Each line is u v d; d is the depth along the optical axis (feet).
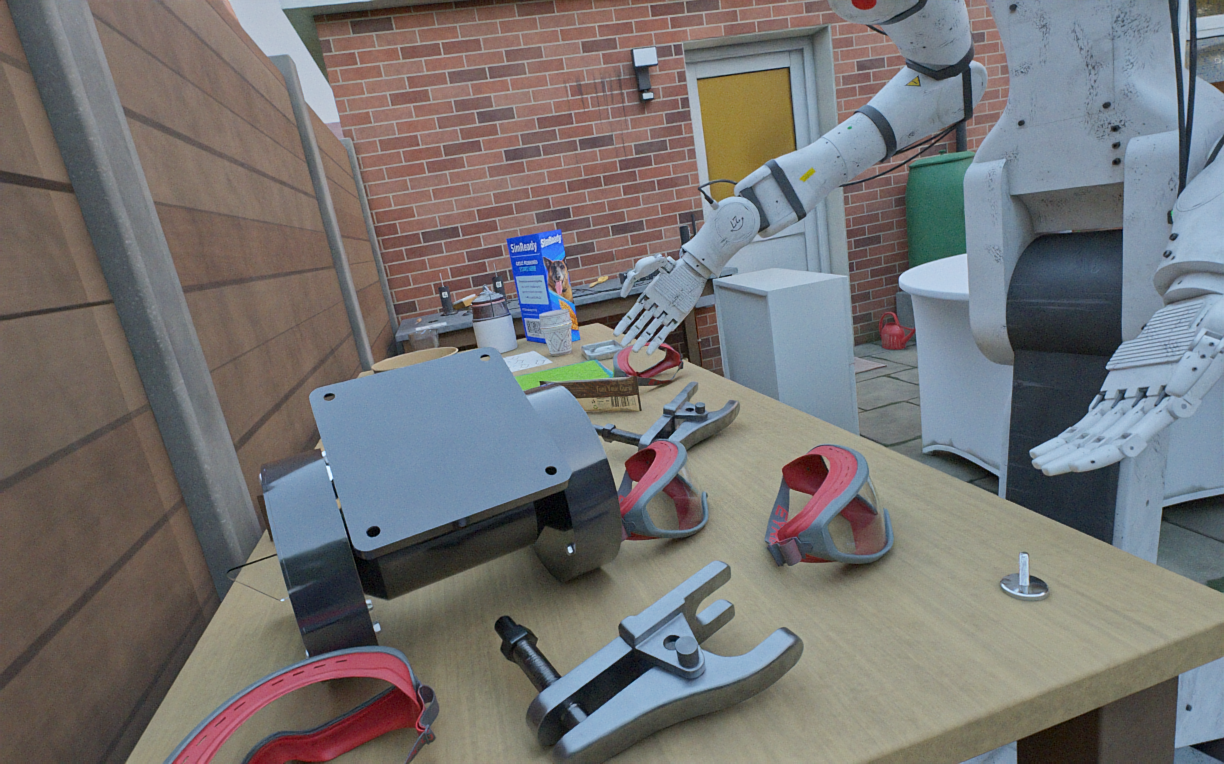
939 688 1.298
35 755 1.382
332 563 1.431
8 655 1.371
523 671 1.426
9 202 1.720
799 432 2.783
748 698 1.308
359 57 11.320
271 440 3.459
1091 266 2.125
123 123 2.280
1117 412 1.579
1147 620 1.380
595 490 1.697
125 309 2.161
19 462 1.535
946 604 1.540
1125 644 1.326
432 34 11.532
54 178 1.960
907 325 14.599
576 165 12.608
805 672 1.403
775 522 2.002
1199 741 2.502
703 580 1.450
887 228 14.586
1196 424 5.891
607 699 1.368
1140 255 1.950
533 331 6.263
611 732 1.228
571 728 1.273
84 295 1.977
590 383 3.543
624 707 1.263
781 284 9.056
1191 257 1.541
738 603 1.683
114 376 2.042
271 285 4.186
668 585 1.819
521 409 1.680
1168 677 1.335
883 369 12.856
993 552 1.709
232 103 4.257
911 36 2.820
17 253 1.705
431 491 1.464
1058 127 2.062
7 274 1.646
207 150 3.504
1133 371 1.590
